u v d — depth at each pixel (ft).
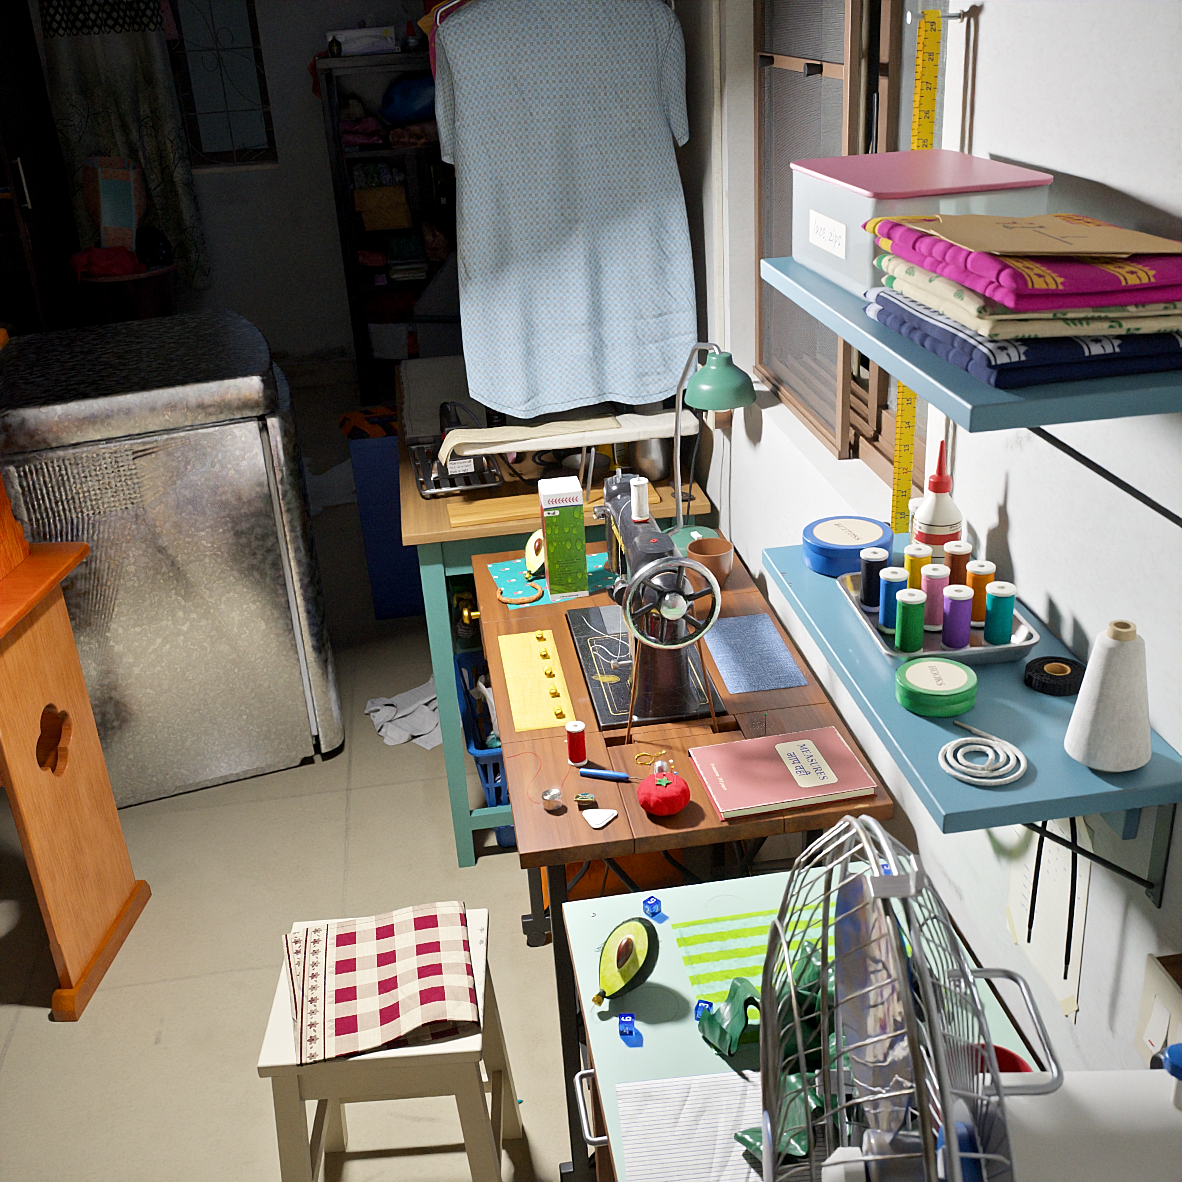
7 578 7.602
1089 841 3.788
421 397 10.489
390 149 18.341
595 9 7.151
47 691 7.812
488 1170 5.887
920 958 2.152
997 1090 2.194
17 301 18.544
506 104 7.277
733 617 6.885
